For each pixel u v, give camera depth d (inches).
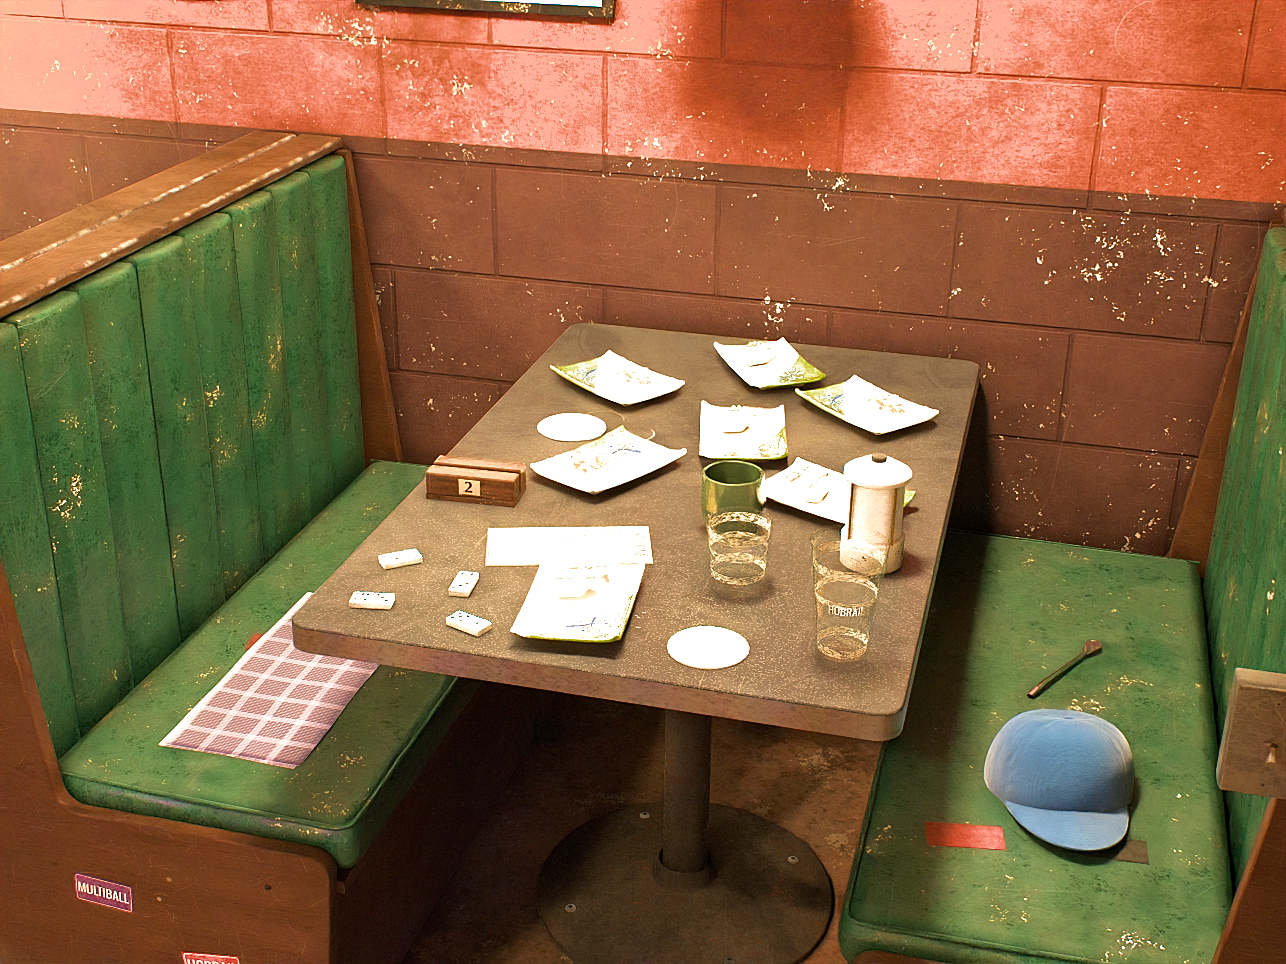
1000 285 105.94
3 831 84.41
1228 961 68.34
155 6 113.65
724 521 78.38
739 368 103.86
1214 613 99.59
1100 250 103.38
